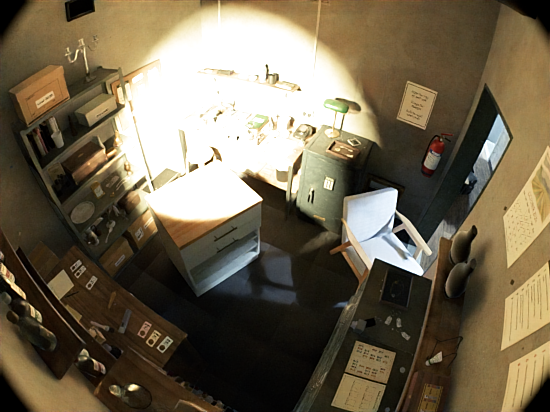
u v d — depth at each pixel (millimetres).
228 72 2939
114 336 1481
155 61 2451
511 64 1155
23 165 1566
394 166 2914
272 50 2674
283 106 3094
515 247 818
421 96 2267
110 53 1939
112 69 1846
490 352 688
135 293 2622
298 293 2755
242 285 2790
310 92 2802
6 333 550
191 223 2115
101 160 2063
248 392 2058
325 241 3202
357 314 1599
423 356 950
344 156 2558
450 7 1579
